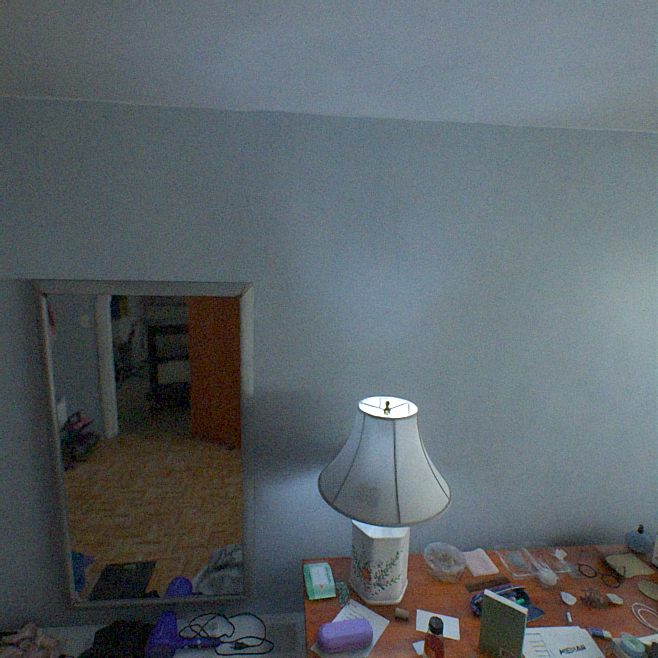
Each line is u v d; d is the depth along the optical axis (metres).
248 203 1.348
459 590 1.373
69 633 1.534
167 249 1.351
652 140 1.435
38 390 1.395
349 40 0.876
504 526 1.667
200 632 1.508
